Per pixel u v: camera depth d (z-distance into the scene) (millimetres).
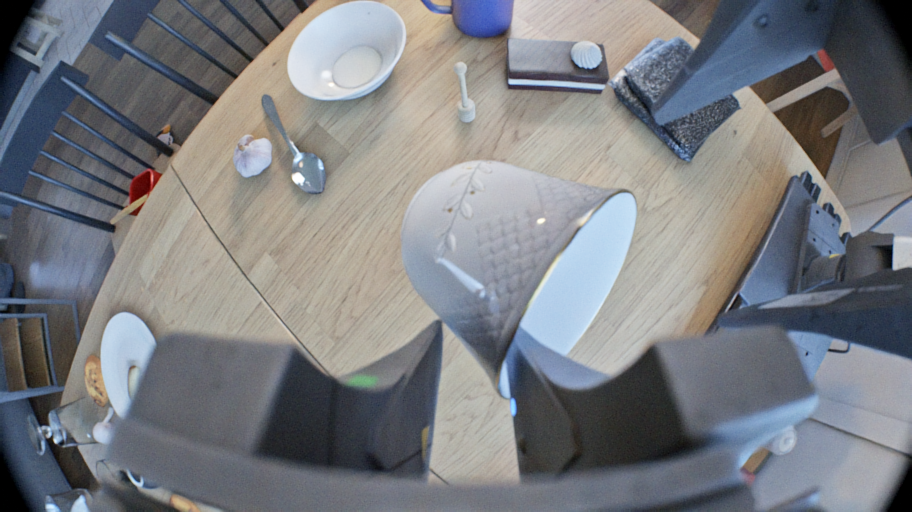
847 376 530
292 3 1327
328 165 434
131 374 419
